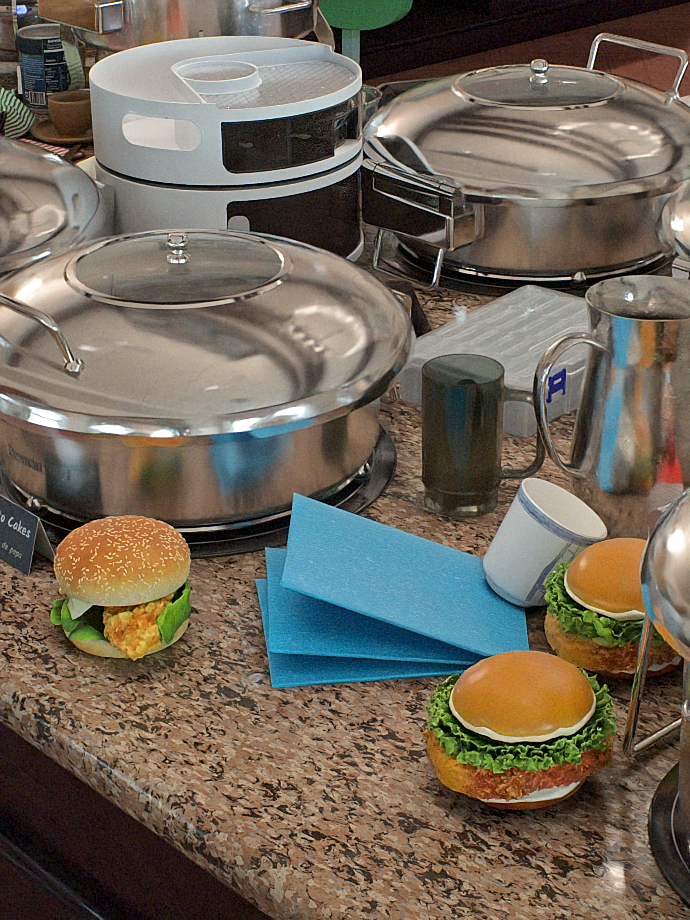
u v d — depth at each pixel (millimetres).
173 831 1370
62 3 2693
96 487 1684
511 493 1789
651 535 1257
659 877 1282
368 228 2460
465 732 1337
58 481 1701
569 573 1503
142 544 1522
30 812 1693
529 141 2189
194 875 1459
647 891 1269
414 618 1499
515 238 2221
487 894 1268
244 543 1699
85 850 1636
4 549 1683
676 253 1991
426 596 1536
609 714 1360
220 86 2213
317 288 1743
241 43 2388
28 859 1691
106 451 1662
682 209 2024
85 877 1651
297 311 1701
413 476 1823
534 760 1308
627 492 1658
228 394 1622
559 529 1539
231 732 1442
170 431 1613
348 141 2248
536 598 1573
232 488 1679
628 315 1703
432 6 7166
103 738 1438
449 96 2298
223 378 1628
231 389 1624
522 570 1561
